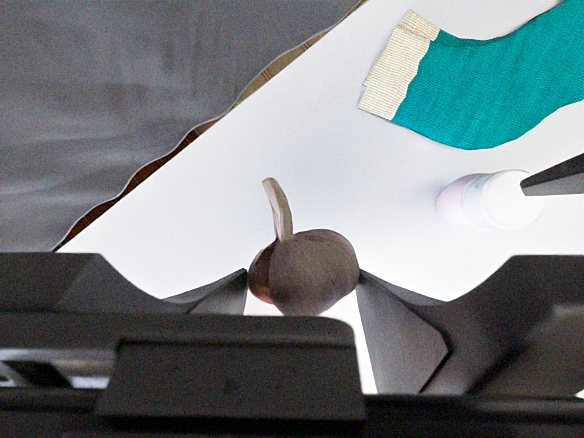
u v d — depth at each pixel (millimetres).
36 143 213
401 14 305
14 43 148
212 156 328
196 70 239
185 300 91
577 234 295
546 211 297
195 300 92
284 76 318
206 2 199
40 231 308
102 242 342
